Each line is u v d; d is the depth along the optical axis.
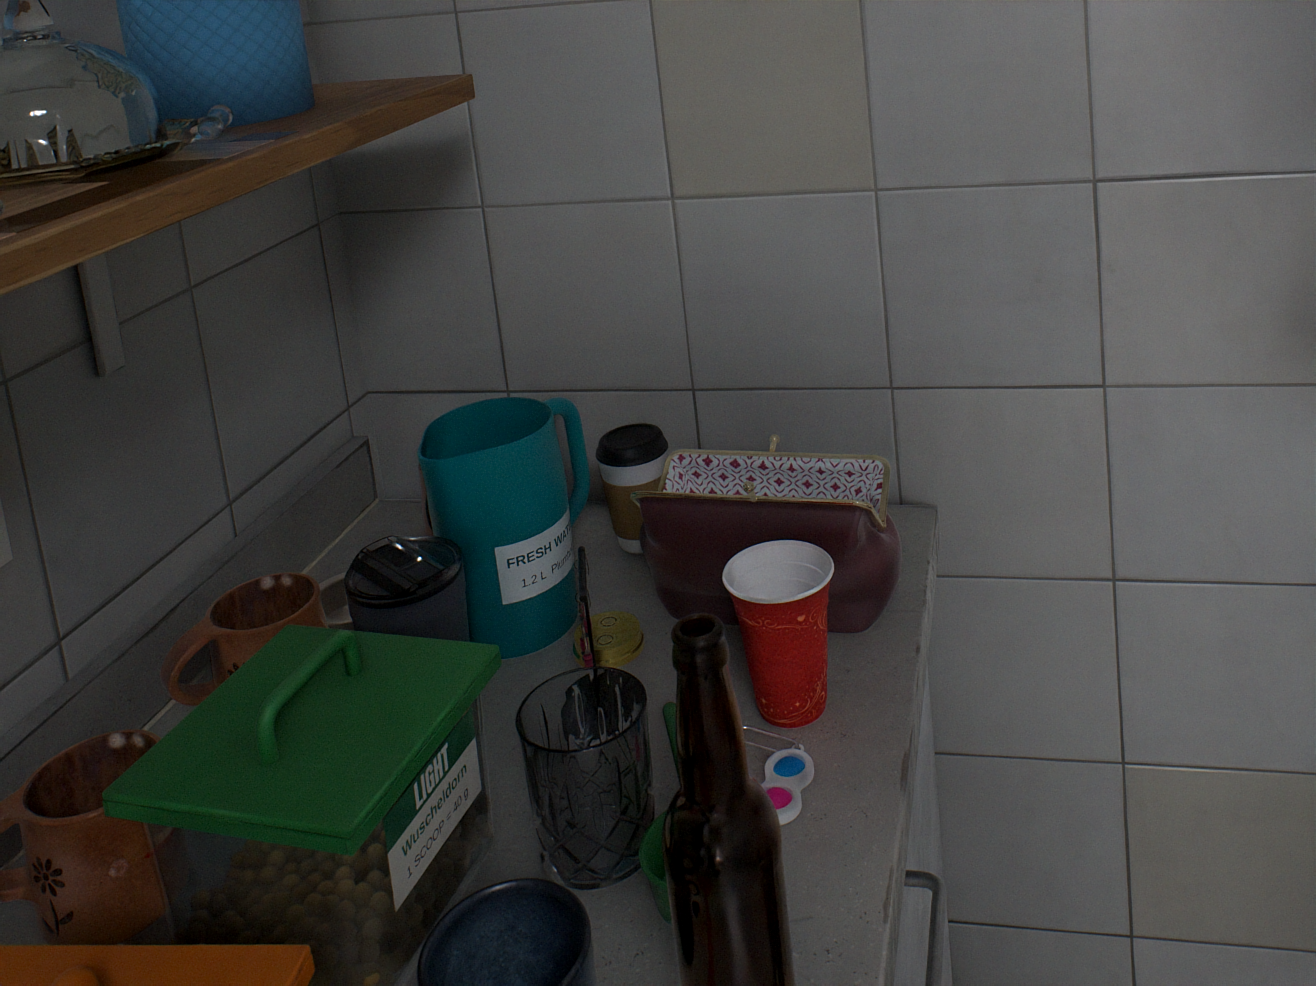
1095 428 1.156
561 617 0.996
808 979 0.663
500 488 0.951
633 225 1.210
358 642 0.791
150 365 0.988
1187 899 1.227
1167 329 1.125
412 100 0.924
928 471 1.197
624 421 1.252
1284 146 1.075
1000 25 1.104
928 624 1.006
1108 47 1.089
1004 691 1.224
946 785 1.256
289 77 0.875
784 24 1.143
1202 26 1.070
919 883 0.843
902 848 0.766
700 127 1.177
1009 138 1.121
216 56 0.837
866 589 0.957
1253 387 1.119
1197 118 1.085
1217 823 1.205
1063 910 1.257
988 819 1.254
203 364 1.051
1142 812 1.219
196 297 1.047
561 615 0.996
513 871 0.758
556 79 1.197
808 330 1.194
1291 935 1.212
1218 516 1.148
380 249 1.271
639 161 1.196
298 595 0.964
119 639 0.929
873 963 0.669
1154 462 1.151
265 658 0.783
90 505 0.917
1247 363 1.116
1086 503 1.171
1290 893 1.204
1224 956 1.231
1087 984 1.267
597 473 1.269
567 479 1.277
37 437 0.873
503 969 0.652
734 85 1.163
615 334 1.236
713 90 1.168
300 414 1.184
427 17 1.212
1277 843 1.197
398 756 0.678
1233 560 1.153
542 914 0.648
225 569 1.033
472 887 0.749
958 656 1.227
